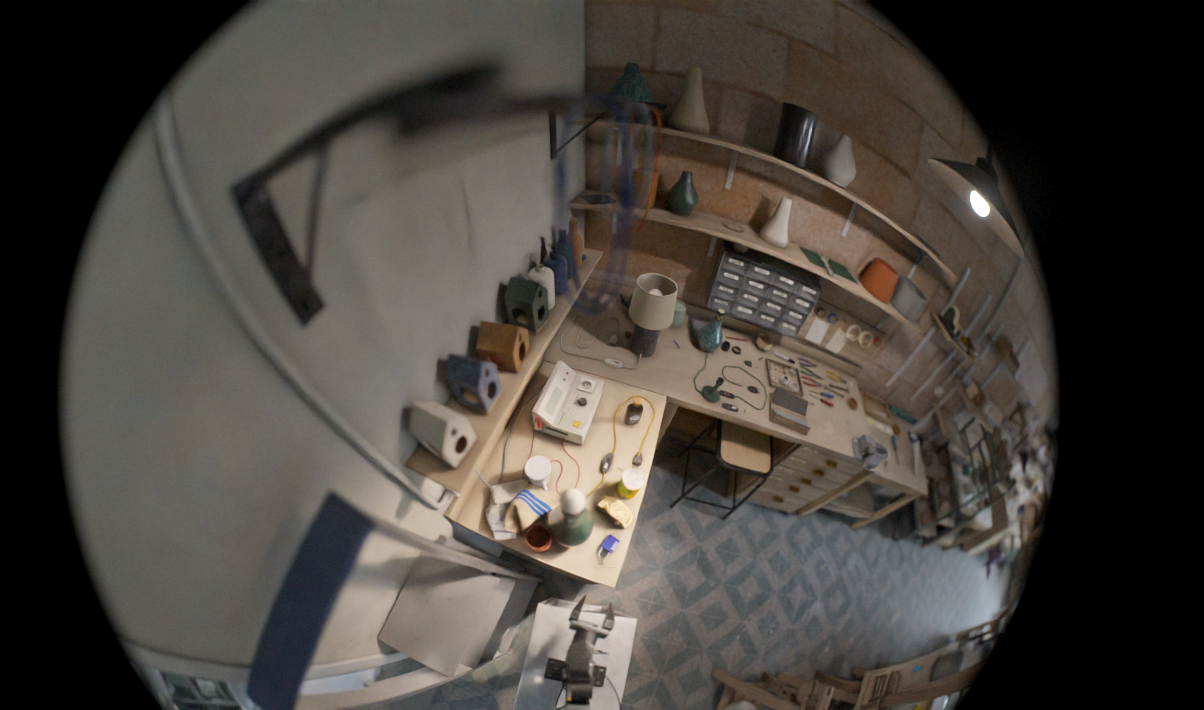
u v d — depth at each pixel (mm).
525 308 832
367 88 232
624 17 503
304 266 303
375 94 86
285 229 246
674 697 1100
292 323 316
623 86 683
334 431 444
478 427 720
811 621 1204
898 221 587
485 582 808
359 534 311
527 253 949
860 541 1442
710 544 1653
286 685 160
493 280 813
